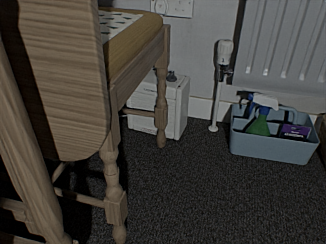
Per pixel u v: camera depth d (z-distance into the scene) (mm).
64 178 834
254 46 832
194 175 860
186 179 845
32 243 501
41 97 390
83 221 711
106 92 372
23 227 692
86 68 343
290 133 903
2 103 287
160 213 739
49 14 315
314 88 848
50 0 305
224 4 879
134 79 548
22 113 308
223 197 790
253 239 683
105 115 383
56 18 315
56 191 620
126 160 908
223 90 1048
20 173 342
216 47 963
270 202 780
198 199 782
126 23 583
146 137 1014
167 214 737
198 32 949
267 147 893
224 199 784
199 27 939
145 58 597
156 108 869
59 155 453
